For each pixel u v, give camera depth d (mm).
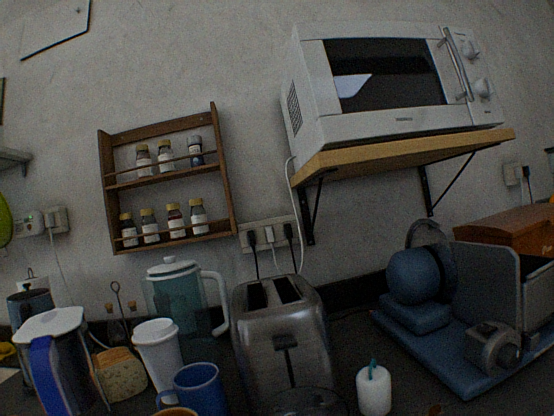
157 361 422
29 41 734
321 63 437
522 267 409
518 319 295
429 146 433
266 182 782
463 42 460
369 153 426
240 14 796
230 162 779
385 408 316
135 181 685
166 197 766
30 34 734
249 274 771
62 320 298
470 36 463
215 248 768
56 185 742
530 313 287
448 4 854
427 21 842
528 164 852
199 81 780
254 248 712
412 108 445
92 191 751
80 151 750
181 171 693
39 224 661
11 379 473
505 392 262
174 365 439
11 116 736
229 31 791
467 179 825
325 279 783
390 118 442
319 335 364
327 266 785
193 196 770
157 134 758
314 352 358
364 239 794
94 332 713
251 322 363
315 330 363
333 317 727
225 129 781
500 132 446
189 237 755
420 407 309
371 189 800
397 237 802
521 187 781
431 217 812
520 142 851
